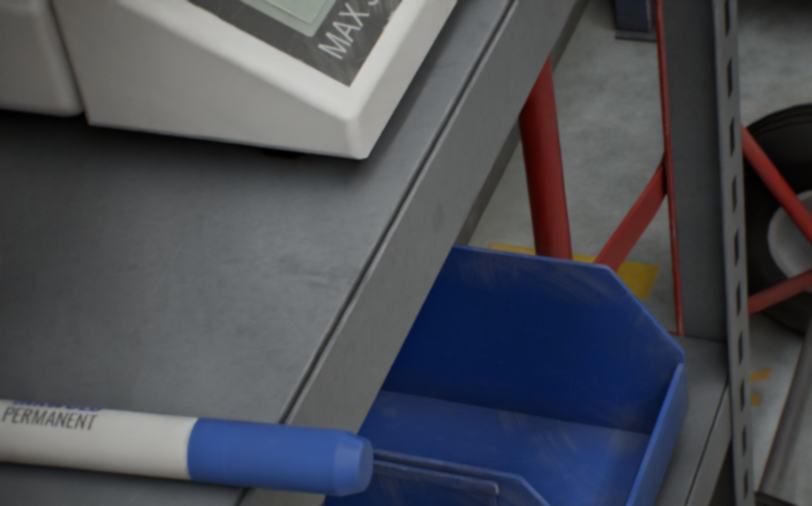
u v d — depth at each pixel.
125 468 0.531
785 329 1.907
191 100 0.612
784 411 1.644
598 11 2.336
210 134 0.619
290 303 0.581
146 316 0.585
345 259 0.592
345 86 0.600
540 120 1.293
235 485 0.526
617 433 1.108
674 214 1.549
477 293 1.075
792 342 1.893
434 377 1.133
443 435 1.124
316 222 0.607
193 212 0.618
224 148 0.640
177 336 0.577
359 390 0.593
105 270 0.603
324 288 0.584
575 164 2.133
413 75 0.635
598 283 1.039
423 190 0.621
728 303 1.087
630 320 1.049
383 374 0.610
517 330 1.084
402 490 0.967
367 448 0.518
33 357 0.578
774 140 1.743
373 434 1.132
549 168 1.319
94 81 0.621
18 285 0.603
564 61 2.272
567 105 2.211
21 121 0.666
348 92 0.599
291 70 0.597
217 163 0.635
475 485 0.940
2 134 0.662
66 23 0.608
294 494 0.557
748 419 1.186
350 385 0.586
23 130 0.662
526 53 0.700
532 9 0.700
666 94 1.473
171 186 0.629
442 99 0.644
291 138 0.608
